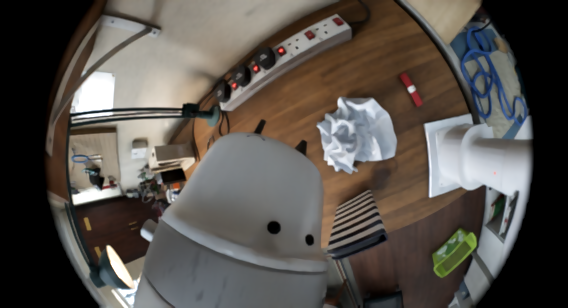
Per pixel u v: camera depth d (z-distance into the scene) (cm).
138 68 19.8
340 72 28.3
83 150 16.3
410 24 18.3
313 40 25.8
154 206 81.9
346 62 27.4
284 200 5.1
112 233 64.7
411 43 19.7
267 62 28.1
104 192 70.7
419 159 22.6
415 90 20.5
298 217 5.1
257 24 28.4
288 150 6.9
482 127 9.2
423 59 19.2
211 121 44.8
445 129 18.2
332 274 106.0
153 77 26.2
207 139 47.6
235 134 6.8
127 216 98.5
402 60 21.8
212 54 32.1
